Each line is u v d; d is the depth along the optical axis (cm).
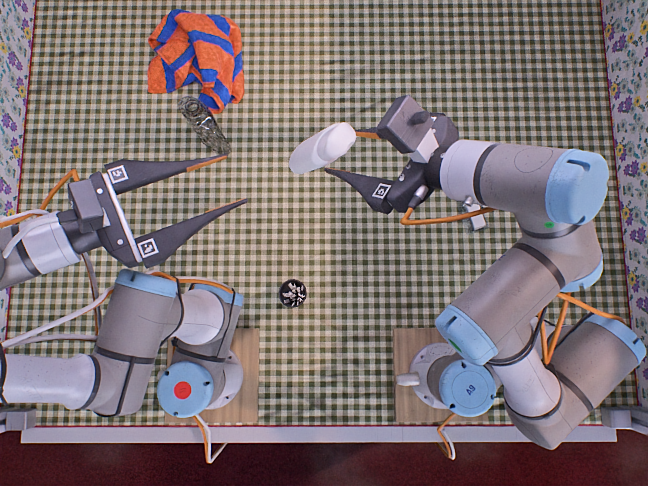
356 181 59.8
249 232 105.6
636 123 100.5
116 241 55.9
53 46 112.1
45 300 103.6
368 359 101.6
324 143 62.9
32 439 99.8
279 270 104.4
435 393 85.2
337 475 180.9
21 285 104.1
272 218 106.0
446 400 78.9
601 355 57.8
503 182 43.7
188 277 70.4
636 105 100.5
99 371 56.6
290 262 104.6
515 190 42.9
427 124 49.6
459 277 104.0
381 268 104.4
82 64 111.4
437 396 84.5
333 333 102.4
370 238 105.3
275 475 180.9
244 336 100.6
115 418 100.1
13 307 103.5
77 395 54.8
